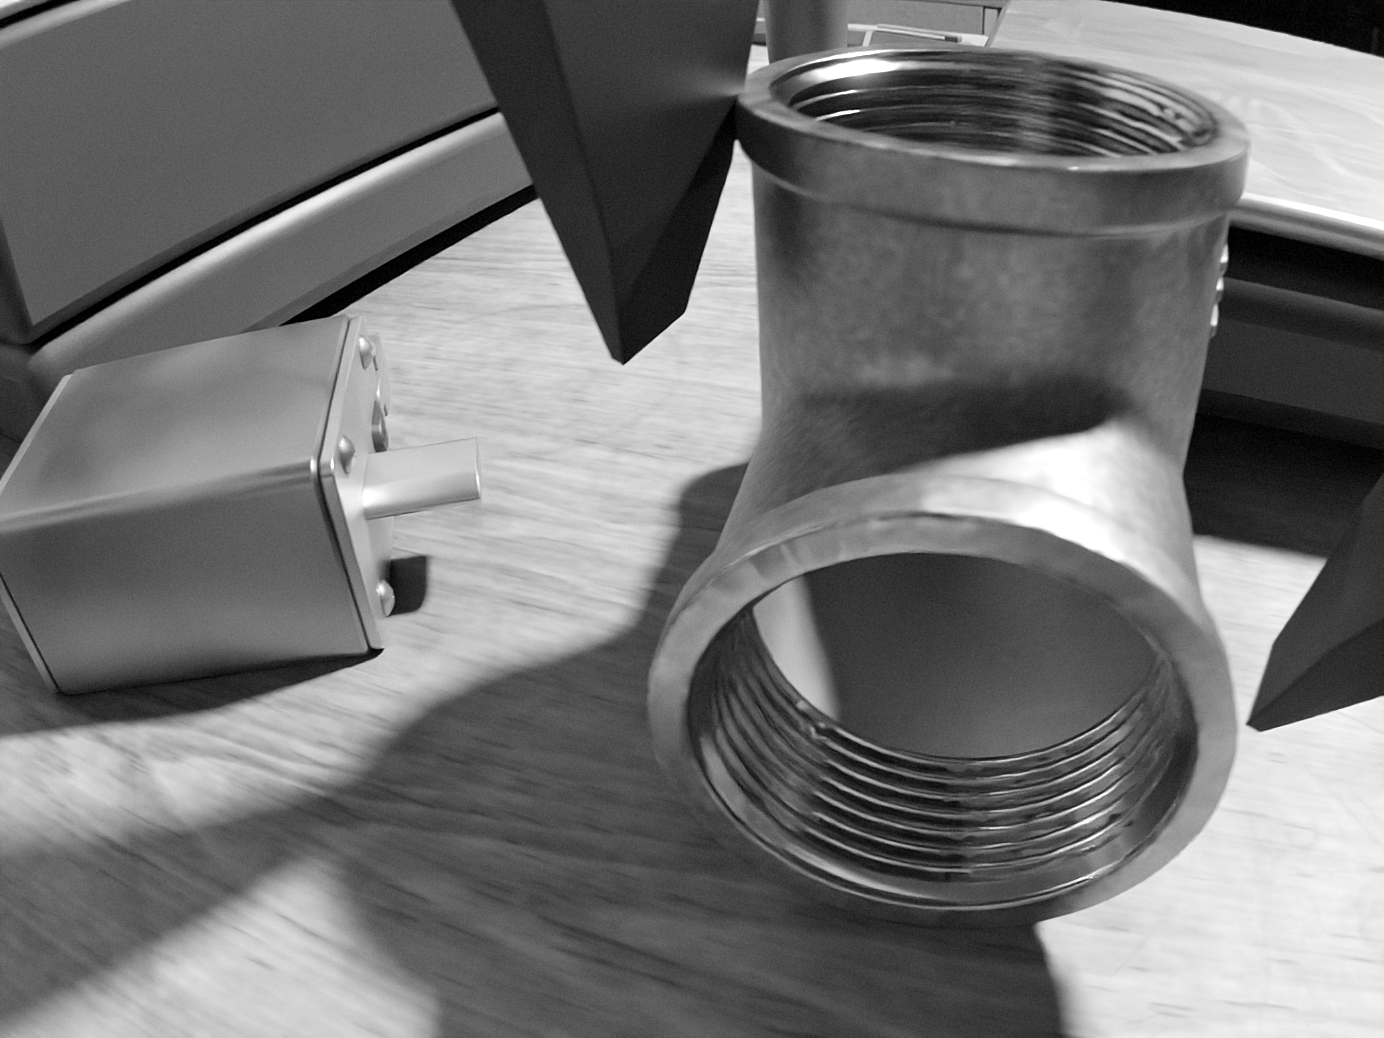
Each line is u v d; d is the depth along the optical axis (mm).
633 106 80
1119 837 87
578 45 71
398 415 184
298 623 128
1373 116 186
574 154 78
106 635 124
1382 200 136
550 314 213
